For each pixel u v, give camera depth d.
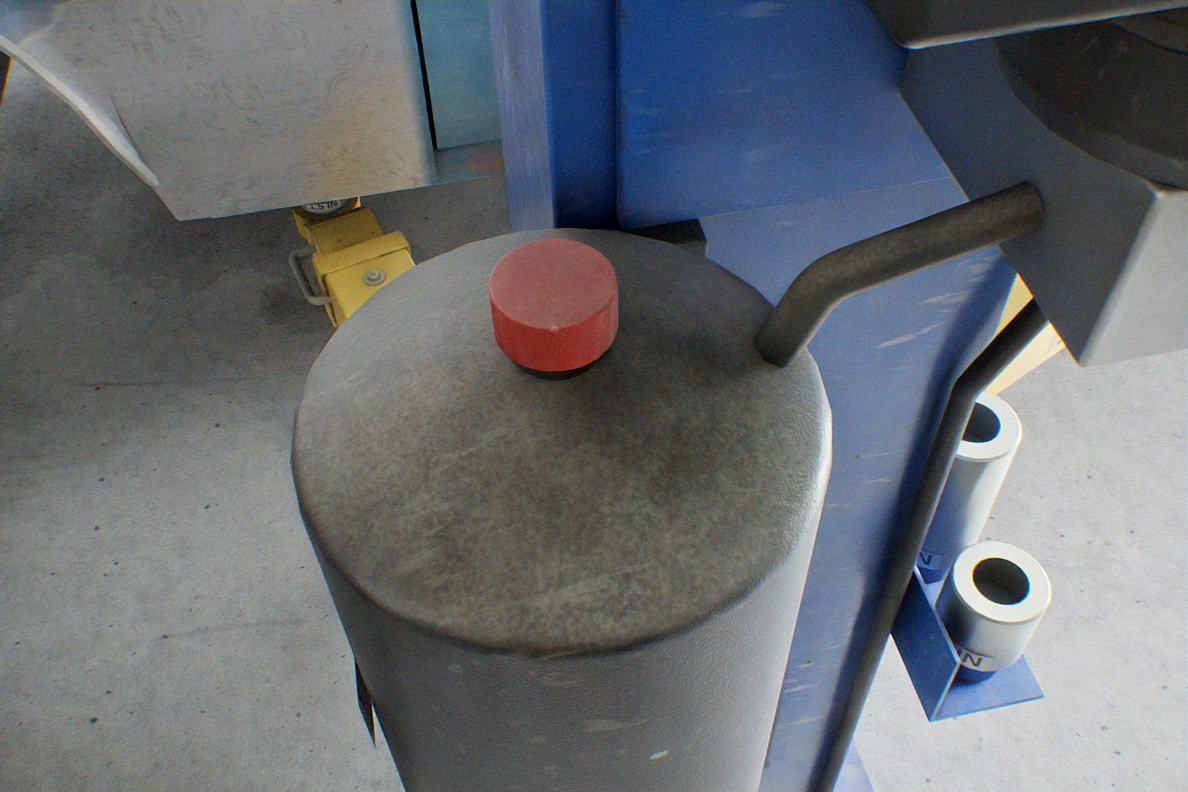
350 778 1.518
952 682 0.917
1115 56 0.322
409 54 1.239
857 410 0.705
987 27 0.257
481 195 2.277
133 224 2.240
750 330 0.449
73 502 1.816
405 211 2.250
